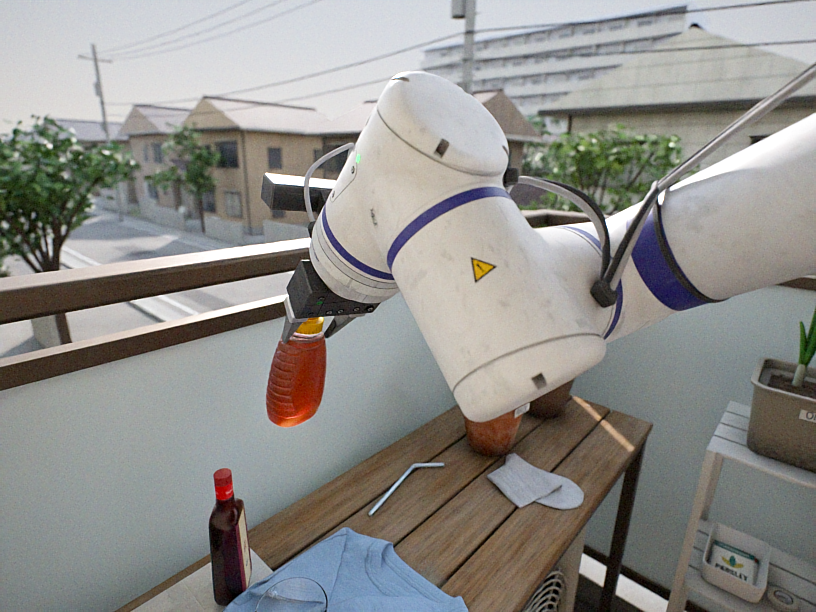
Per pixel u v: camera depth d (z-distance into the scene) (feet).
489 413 0.893
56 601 1.816
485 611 1.895
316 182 1.532
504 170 1.061
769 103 0.833
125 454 1.893
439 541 2.240
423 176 0.973
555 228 1.108
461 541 2.243
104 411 1.799
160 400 1.954
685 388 3.669
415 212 0.967
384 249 1.062
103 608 1.961
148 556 2.063
